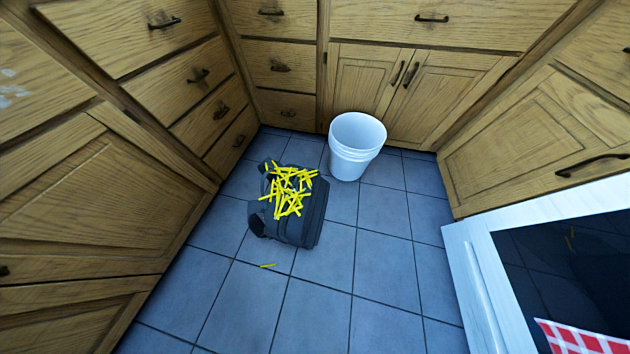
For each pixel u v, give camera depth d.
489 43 0.544
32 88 0.300
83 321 0.436
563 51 0.487
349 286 0.699
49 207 0.346
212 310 0.652
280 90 0.913
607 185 0.339
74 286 0.404
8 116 0.283
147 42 0.451
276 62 0.773
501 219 0.526
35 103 0.306
